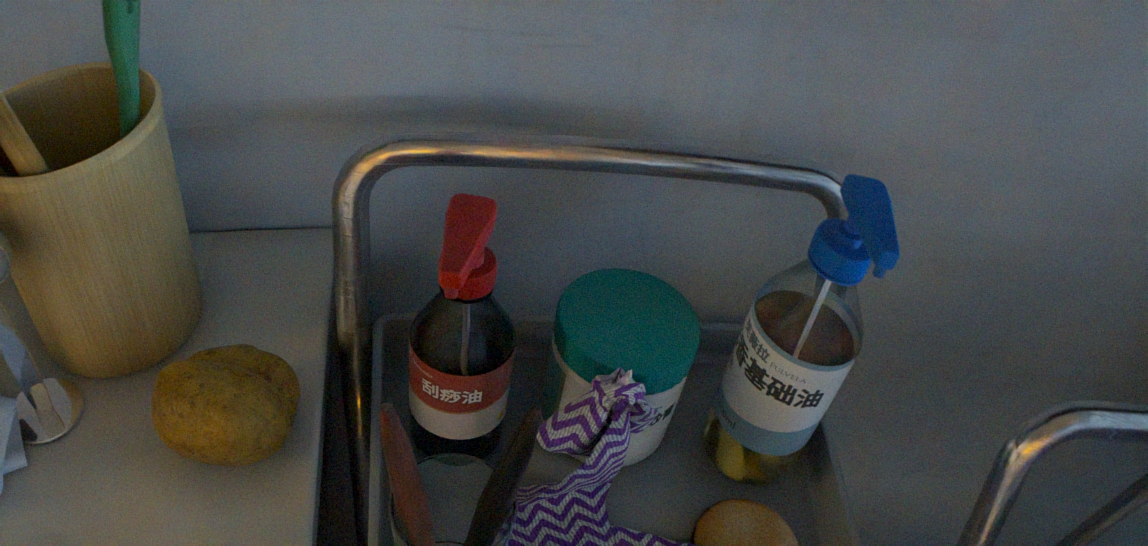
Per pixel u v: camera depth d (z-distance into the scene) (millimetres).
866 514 958
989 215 558
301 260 600
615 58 483
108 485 518
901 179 541
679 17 452
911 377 736
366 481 722
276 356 507
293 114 530
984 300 637
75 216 430
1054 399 745
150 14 456
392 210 606
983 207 552
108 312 500
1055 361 695
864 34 446
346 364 597
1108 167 513
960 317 659
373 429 534
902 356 712
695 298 673
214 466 523
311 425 536
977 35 440
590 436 461
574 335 484
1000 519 447
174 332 548
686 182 569
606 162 487
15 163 397
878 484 900
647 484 552
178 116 528
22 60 476
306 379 552
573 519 536
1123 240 567
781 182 489
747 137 528
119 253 467
